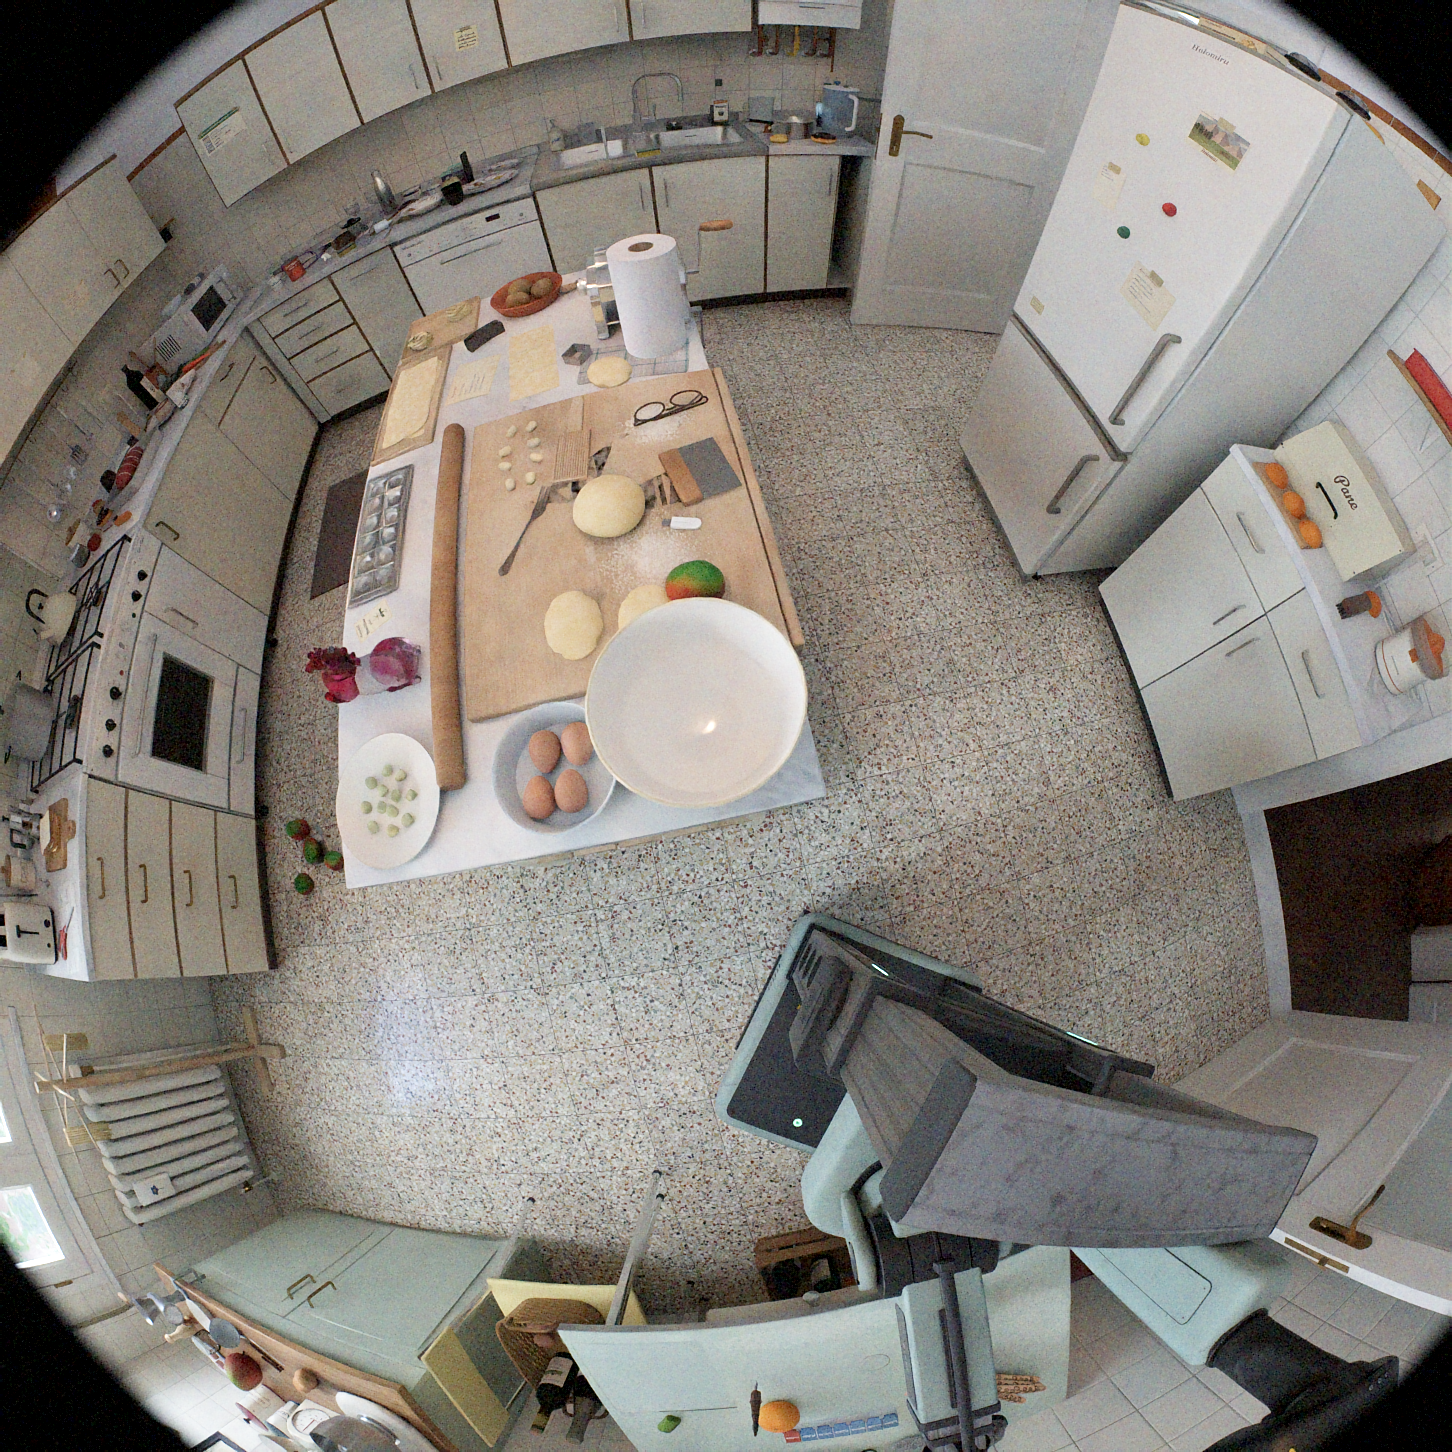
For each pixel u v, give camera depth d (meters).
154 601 0.965
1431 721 0.679
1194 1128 0.245
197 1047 1.127
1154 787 1.552
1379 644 0.722
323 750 1.564
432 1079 1.308
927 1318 0.356
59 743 0.695
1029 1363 0.493
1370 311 0.396
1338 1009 1.298
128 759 0.840
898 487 1.819
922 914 1.462
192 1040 1.116
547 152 1.324
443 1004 1.374
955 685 1.630
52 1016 0.498
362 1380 0.338
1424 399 0.375
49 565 0.694
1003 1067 0.612
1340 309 0.439
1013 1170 0.248
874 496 1.805
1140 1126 0.250
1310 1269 0.374
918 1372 0.306
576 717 0.699
